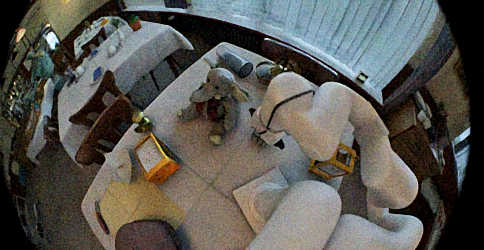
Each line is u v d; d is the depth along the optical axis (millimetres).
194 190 435
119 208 383
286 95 189
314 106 202
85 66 823
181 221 385
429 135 346
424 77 317
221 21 1194
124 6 2195
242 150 495
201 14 1286
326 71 607
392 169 123
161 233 293
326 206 129
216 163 476
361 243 93
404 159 608
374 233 97
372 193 197
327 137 168
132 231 276
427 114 392
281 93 191
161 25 942
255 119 361
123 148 467
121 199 400
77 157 396
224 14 1260
